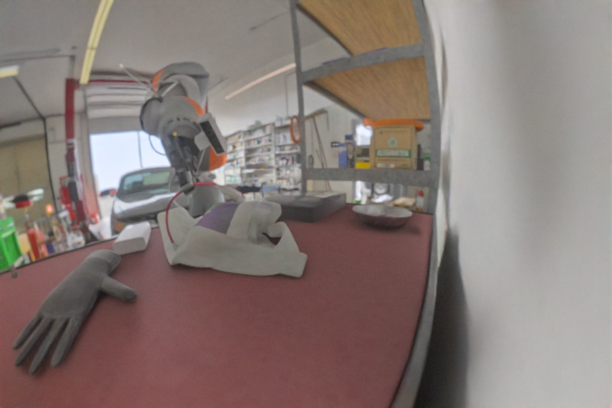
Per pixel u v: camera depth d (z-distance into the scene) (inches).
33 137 145.58
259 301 8.11
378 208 19.89
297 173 181.82
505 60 2.41
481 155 6.64
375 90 34.88
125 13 66.93
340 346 5.50
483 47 3.62
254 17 100.81
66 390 3.12
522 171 2.79
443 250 19.04
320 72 27.64
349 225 18.04
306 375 4.64
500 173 4.33
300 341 5.89
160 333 6.16
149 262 12.10
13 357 3.19
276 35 125.80
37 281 8.66
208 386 4.33
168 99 15.23
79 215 113.35
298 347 5.65
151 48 115.31
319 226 18.20
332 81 32.76
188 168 12.16
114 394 3.56
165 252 13.76
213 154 35.75
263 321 6.92
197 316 7.19
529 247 2.36
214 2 80.04
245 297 8.41
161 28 94.24
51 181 180.26
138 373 4.41
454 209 15.20
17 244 52.54
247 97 211.12
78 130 192.85
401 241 13.38
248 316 7.21
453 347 5.79
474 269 6.27
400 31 29.80
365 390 3.92
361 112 52.78
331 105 148.99
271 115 195.55
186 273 10.63
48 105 130.52
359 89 35.51
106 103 182.17
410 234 14.68
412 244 12.67
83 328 5.74
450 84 15.45
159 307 7.63
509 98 2.88
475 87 6.13
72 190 100.25
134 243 13.95
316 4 25.86
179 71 22.39
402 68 23.50
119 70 131.44
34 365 3.07
